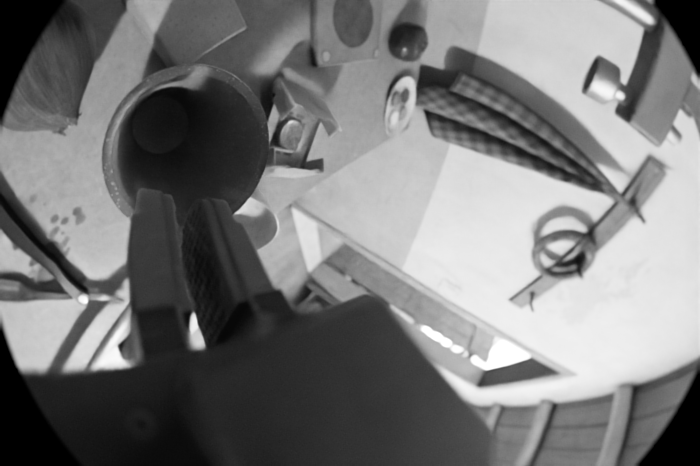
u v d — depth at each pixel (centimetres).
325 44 19.4
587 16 16.8
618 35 14.2
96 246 10.8
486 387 138.3
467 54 39.4
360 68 27.3
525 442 81.4
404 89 39.3
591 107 27.9
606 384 54.1
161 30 6.8
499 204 57.9
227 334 5.4
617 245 36.5
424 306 210.0
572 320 58.0
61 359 7.0
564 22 21.2
